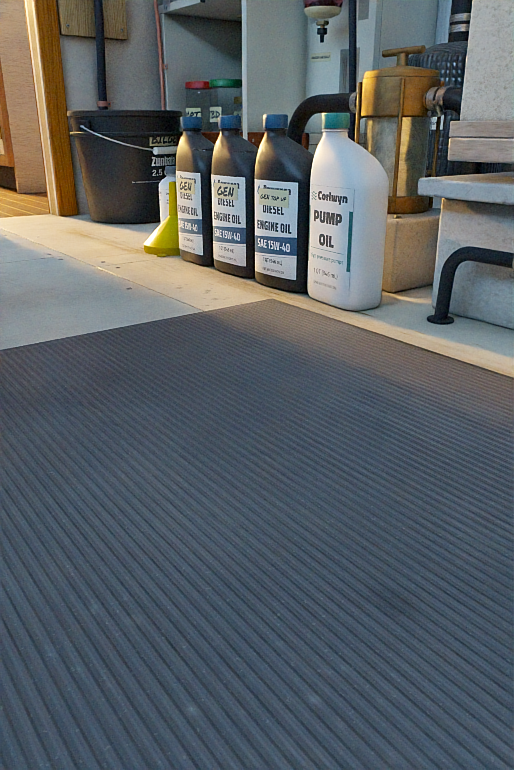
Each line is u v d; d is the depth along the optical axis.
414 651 0.280
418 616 0.300
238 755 0.234
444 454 0.448
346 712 0.251
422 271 0.909
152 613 0.303
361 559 0.340
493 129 0.662
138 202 1.506
